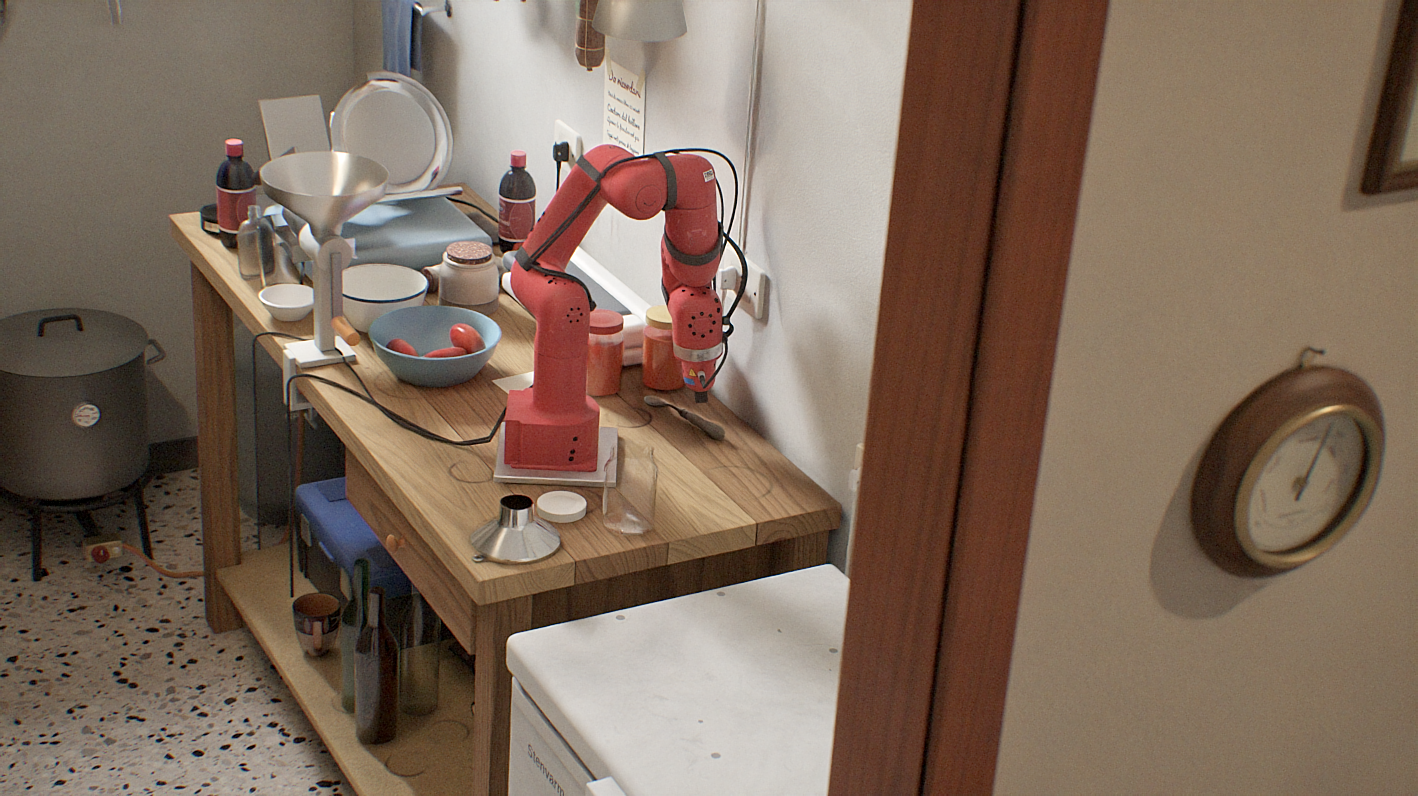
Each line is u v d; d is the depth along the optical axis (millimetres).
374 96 4069
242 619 4535
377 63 4790
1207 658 1909
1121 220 1646
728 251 3508
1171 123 1629
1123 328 1694
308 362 3617
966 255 1616
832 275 3256
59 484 4580
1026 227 1585
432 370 3535
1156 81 1605
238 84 4813
